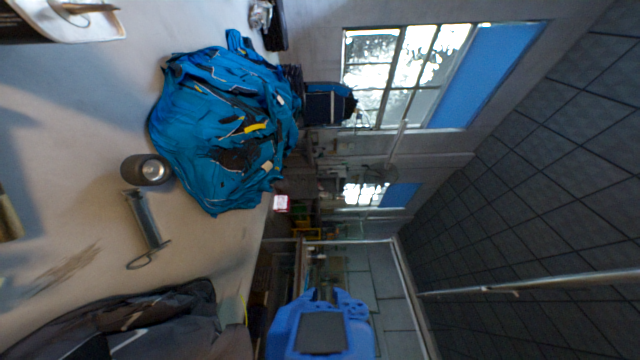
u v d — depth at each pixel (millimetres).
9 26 122
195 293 377
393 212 6634
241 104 464
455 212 4646
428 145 3810
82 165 228
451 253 4876
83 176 228
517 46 2406
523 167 3011
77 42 140
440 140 3697
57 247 203
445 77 2825
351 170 4299
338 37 2233
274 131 559
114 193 261
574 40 2303
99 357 198
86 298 225
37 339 173
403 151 3948
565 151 2480
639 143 1898
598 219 2211
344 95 2554
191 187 396
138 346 218
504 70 2655
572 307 2490
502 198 3395
